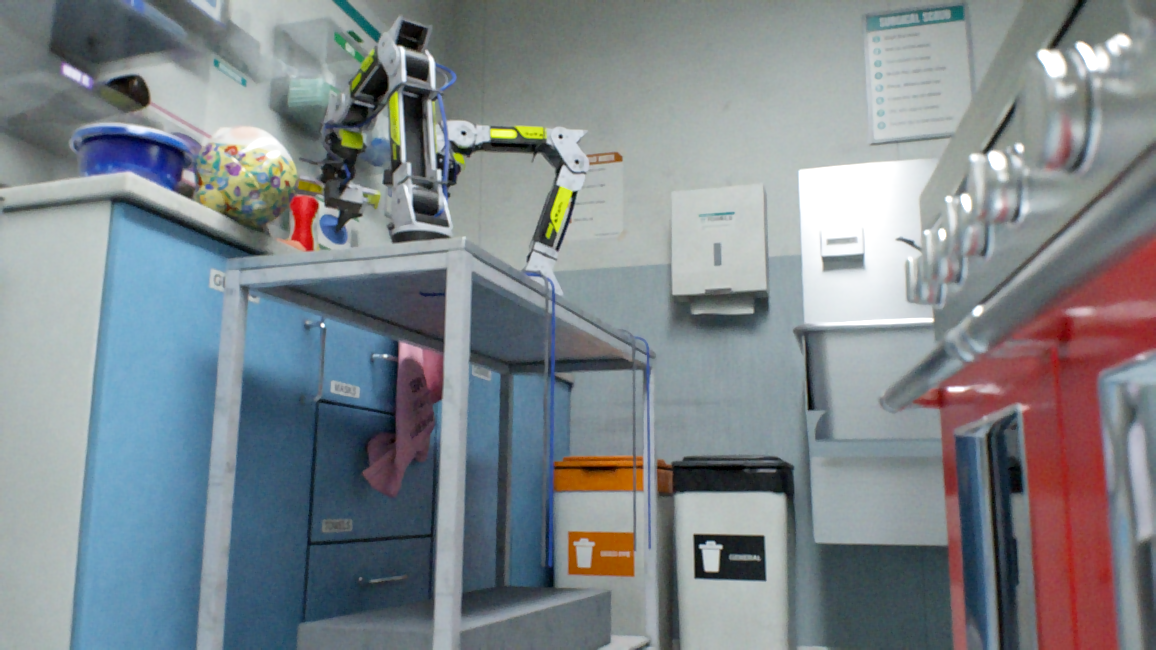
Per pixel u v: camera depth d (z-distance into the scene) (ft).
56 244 4.021
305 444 5.170
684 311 9.745
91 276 3.930
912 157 9.357
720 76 10.111
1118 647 1.879
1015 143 2.554
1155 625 1.796
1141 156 1.767
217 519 4.080
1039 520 2.449
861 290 9.246
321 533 5.281
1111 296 1.921
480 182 10.729
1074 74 1.962
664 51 10.358
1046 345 2.218
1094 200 2.028
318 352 5.336
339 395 5.527
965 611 3.298
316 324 5.204
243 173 4.502
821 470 7.802
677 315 9.759
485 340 6.104
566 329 5.697
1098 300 1.995
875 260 9.260
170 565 4.124
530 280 4.595
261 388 4.816
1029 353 2.347
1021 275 1.798
